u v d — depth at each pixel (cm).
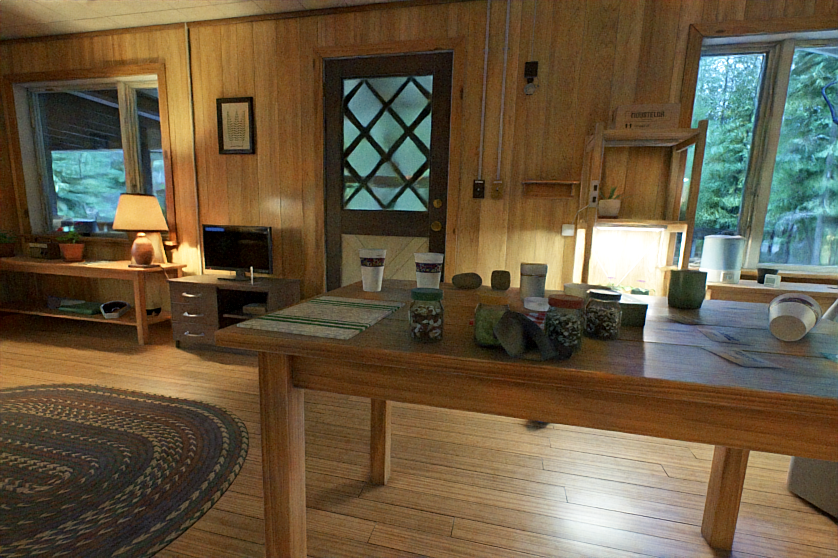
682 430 56.4
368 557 106.1
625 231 234.4
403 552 108.2
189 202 300.8
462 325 74.2
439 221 259.1
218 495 127.2
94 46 299.2
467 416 187.0
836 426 51.9
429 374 64.1
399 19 245.6
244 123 279.8
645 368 53.8
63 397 191.3
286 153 276.4
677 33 213.8
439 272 97.9
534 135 237.8
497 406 62.2
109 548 105.4
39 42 310.1
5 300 338.6
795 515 127.7
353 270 279.9
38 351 255.4
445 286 121.4
